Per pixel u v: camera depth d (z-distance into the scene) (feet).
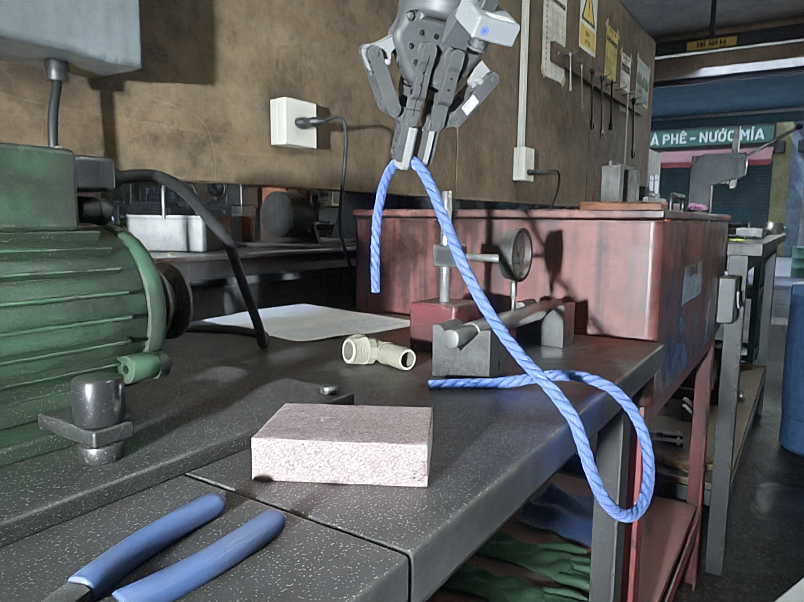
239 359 2.141
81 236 1.334
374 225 2.091
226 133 3.011
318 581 0.838
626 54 8.905
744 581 5.122
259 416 1.407
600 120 8.108
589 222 2.753
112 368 1.373
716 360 9.166
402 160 1.815
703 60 27.930
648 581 3.915
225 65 2.973
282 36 3.268
